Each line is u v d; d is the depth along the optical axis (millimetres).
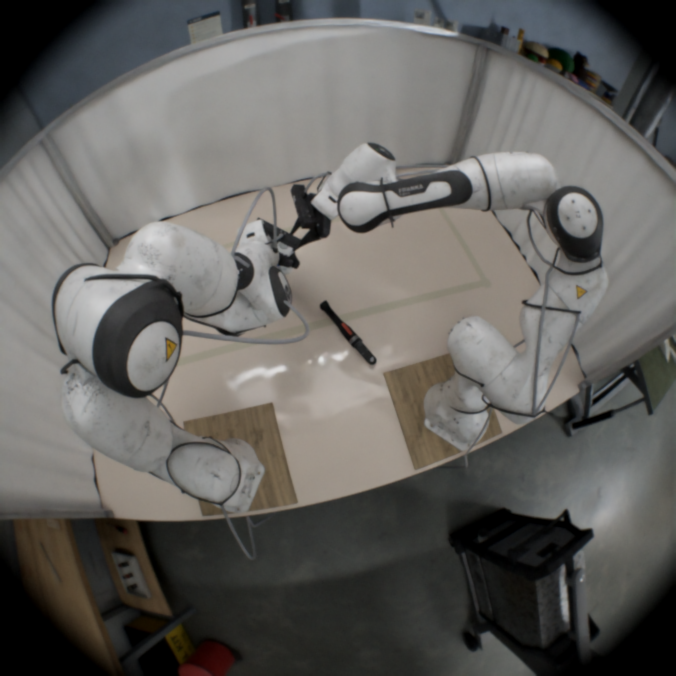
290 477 746
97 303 193
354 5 924
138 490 690
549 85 543
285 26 541
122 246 1131
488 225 1182
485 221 1192
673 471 1155
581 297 363
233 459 459
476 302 1002
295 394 857
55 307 207
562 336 404
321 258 1070
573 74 1127
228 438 785
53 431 542
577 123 536
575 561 540
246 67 685
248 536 1267
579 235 306
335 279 1031
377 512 1353
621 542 1004
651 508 1060
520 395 465
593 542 1085
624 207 515
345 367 896
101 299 196
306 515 1340
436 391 785
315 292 1007
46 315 620
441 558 1216
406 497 1387
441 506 1357
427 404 818
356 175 555
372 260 1070
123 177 879
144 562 947
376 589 1141
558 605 455
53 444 517
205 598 1032
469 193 420
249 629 953
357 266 1056
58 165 578
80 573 412
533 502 1319
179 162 965
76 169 690
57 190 634
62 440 569
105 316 187
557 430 1510
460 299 1006
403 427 811
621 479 1273
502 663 700
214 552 1200
